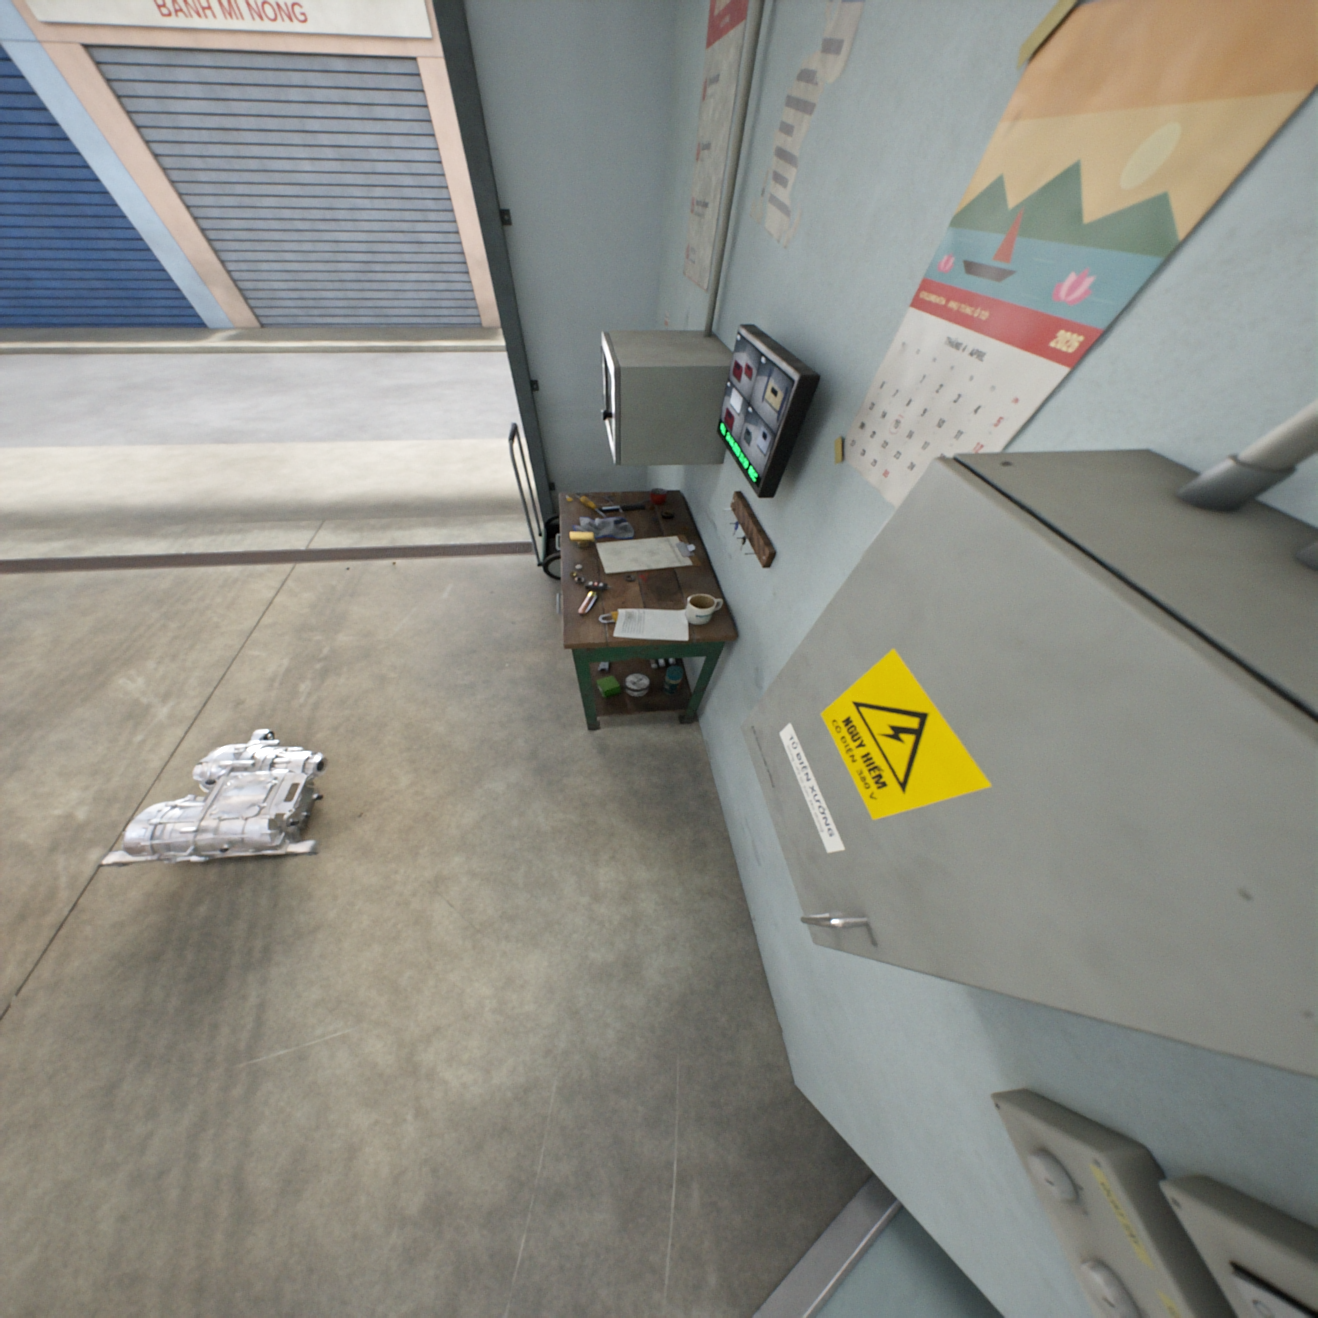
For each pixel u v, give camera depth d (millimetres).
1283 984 173
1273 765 170
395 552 2869
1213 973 193
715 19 1054
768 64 832
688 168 1381
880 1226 980
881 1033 764
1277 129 257
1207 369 296
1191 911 198
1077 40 348
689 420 1187
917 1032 666
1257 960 179
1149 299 322
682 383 1099
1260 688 177
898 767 389
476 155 1530
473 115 1452
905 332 554
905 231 542
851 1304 882
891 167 554
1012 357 423
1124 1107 390
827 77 661
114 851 1444
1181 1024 206
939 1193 651
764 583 1091
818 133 698
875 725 417
